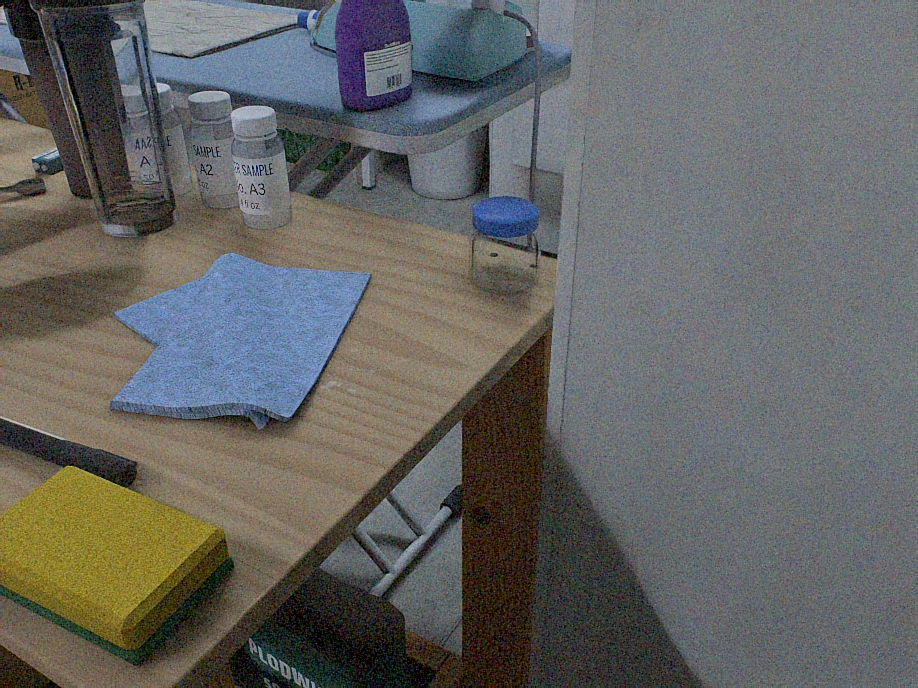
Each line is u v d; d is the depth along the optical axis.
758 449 0.532
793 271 0.464
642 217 0.497
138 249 0.754
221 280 0.661
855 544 0.528
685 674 0.669
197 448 0.519
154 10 1.231
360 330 0.635
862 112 0.408
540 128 2.252
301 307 0.657
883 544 0.517
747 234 0.468
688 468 0.568
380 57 0.811
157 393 0.554
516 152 2.327
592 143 0.491
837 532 0.531
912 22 0.380
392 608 1.004
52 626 0.406
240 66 0.983
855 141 0.416
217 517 0.468
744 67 0.427
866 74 0.400
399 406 0.555
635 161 0.482
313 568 0.456
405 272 0.714
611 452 0.598
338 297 0.670
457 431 1.800
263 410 0.528
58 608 0.394
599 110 0.479
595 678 0.733
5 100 1.371
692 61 0.439
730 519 0.571
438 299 0.675
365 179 2.923
